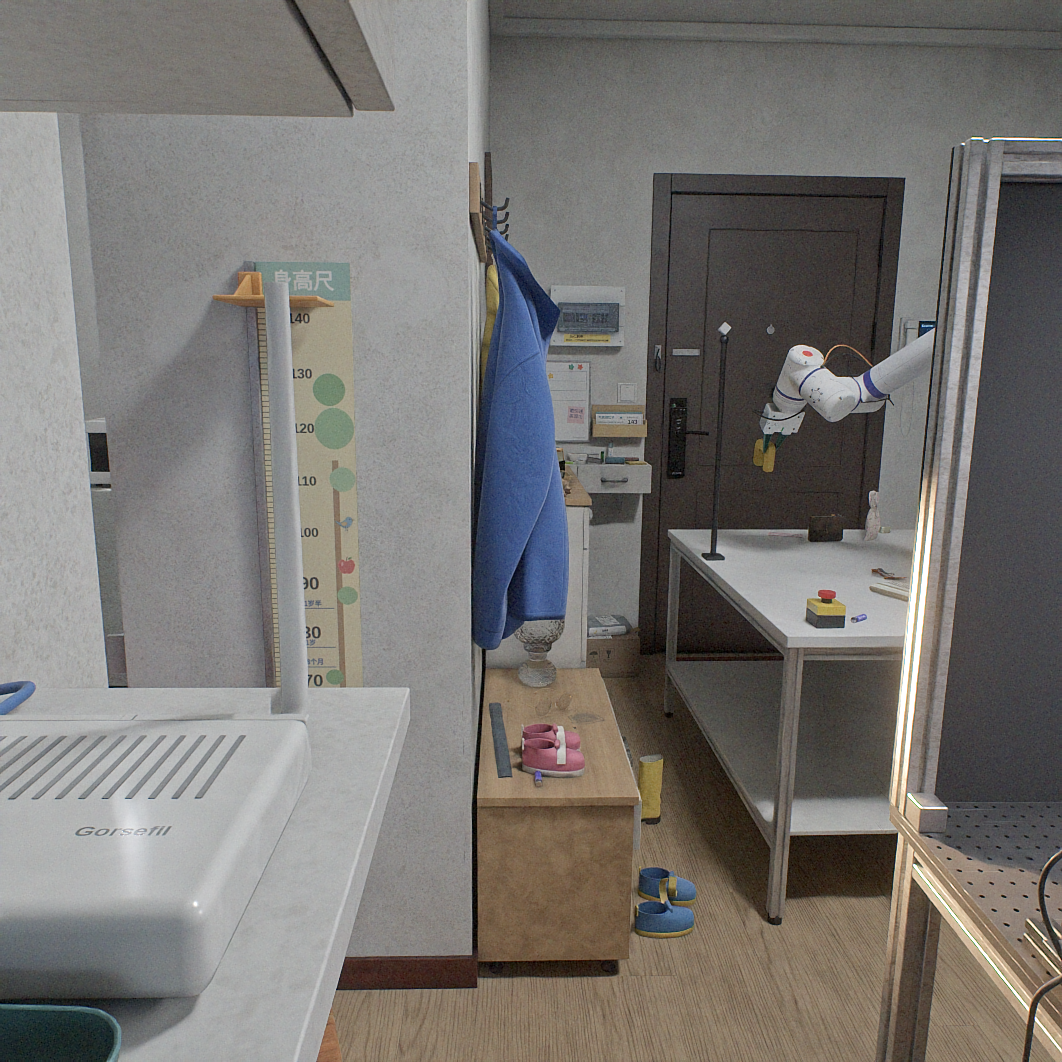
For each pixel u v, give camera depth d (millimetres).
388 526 1628
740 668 3139
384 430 1593
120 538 1616
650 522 3856
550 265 3639
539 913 1808
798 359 2335
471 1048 1653
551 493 1675
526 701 2257
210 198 1505
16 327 495
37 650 519
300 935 240
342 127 1490
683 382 3752
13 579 493
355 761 347
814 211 3631
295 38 287
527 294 1634
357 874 278
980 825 1117
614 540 3879
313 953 232
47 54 304
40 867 220
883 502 3885
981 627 1129
